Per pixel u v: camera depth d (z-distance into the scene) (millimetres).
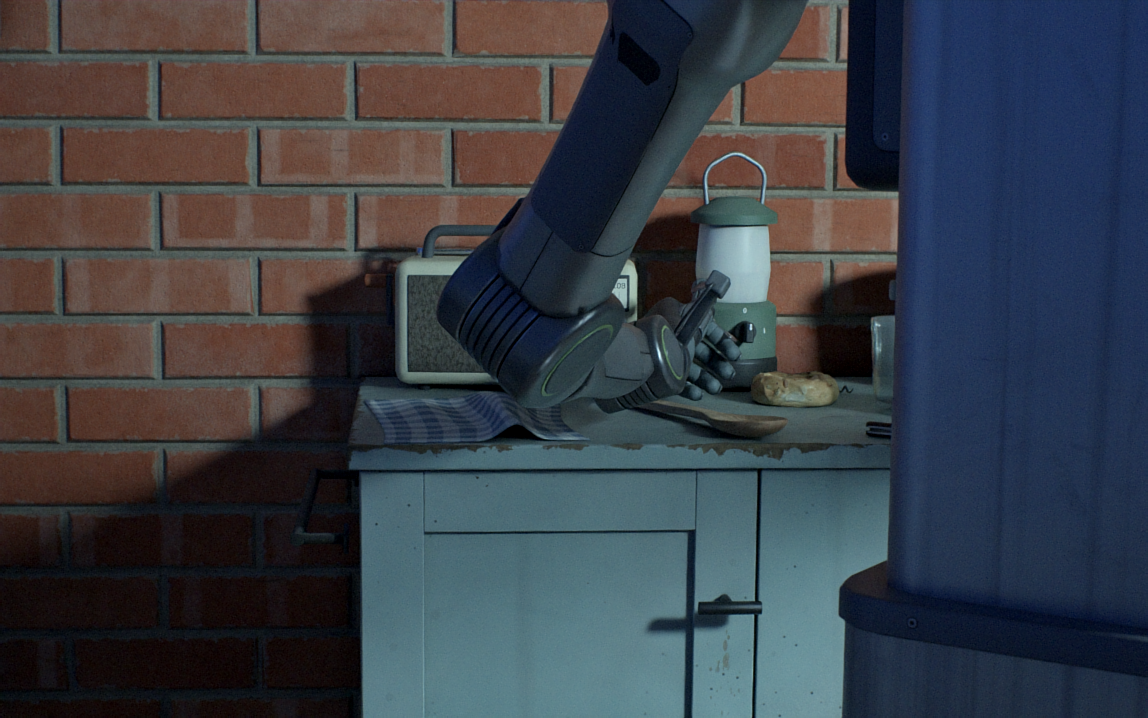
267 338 2161
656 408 1911
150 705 2204
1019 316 838
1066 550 838
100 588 2181
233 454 2175
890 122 987
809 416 1917
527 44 2144
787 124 2181
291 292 2156
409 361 2051
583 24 2146
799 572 1781
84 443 2162
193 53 2115
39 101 2105
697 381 1955
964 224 847
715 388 1936
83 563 2176
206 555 2187
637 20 1184
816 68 2177
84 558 2175
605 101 1247
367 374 2176
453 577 1762
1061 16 814
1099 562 830
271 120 2133
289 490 2186
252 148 2135
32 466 2157
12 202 2117
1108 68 806
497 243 1385
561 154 1295
